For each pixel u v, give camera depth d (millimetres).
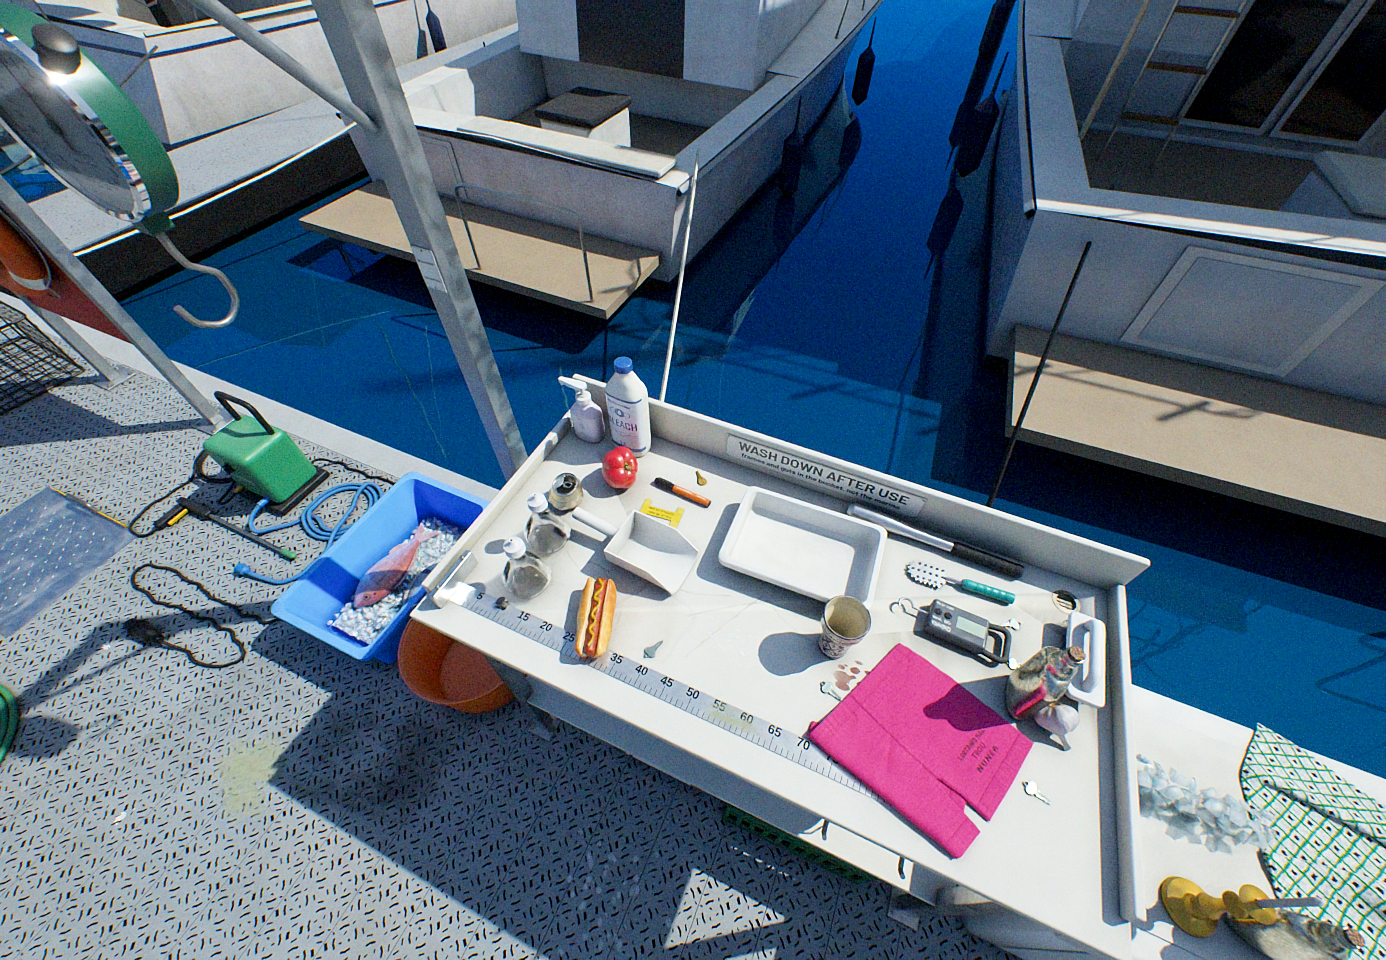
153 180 607
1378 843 1064
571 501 1158
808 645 1007
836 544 1143
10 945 1382
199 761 1652
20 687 1776
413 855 1517
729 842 1552
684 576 1088
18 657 1835
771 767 878
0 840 1518
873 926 1442
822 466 1163
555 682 955
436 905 1450
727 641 1008
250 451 2036
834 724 911
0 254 1848
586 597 1004
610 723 1462
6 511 2204
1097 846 820
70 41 521
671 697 942
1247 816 1092
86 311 2166
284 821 1560
